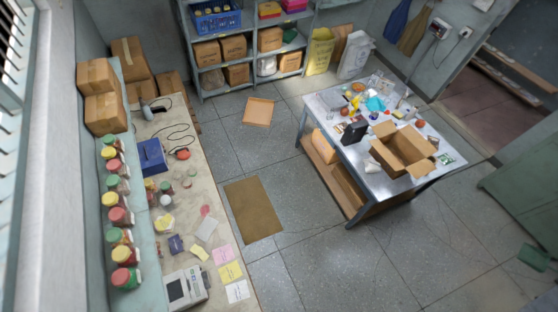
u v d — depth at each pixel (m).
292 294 2.280
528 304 2.156
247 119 3.410
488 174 3.003
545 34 3.271
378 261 2.447
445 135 3.319
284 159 3.072
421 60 3.500
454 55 3.088
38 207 0.864
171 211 1.812
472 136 3.317
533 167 2.348
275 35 3.187
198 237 1.706
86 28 2.268
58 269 0.838
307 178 2.934
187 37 2.719
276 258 2.446
